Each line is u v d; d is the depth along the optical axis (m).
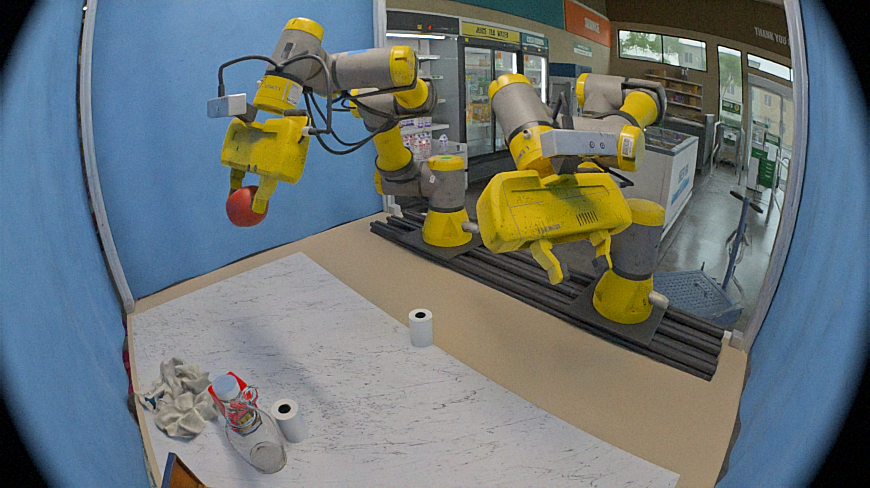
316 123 1.011
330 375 0.563
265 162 0.411
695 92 6.341
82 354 0.282
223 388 0.326
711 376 0.448
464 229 0.914
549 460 0.393
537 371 0.559
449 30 3.396
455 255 0.874
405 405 0.506
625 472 0.345
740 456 0.259
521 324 0.678
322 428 0.458
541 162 0.414
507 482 0.370
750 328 0.470
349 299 0.773
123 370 0.467
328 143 1.065
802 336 0.225
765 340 0.409
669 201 2.592
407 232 1.074
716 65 5.714
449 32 3.412
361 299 0.773
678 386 0.466
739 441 0.290
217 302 0.751
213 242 0.882
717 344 0.495
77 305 0.349
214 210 0.868
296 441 0.427
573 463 0.381
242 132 0.473
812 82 0.245
